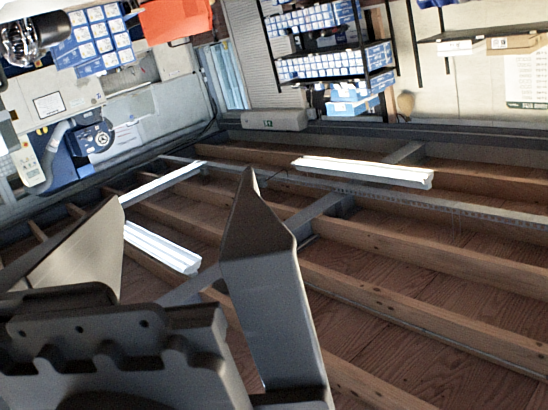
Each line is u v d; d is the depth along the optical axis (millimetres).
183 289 3059
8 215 5723
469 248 3038
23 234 5776
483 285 2630
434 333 2292
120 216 197
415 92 4597
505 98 3859
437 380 2067
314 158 4433
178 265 3278
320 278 2925
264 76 6302
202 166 5726
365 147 5526
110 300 118
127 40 1961
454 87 4218
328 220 3580
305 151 6119
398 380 2137
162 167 7074
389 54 4215
